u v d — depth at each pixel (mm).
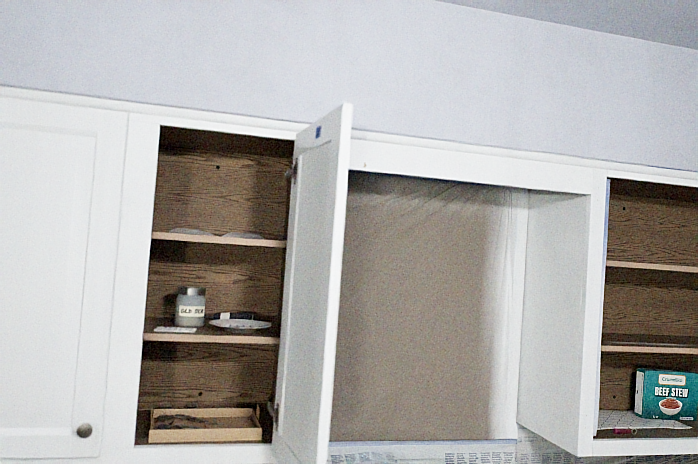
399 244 1679
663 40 1540
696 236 1979
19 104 1171
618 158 1519
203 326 1430
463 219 1728
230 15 1275
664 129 1557
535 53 1464
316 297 1092
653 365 1926
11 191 1166
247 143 1439
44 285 1177
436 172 1417
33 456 1166
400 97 1371
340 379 1629
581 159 1506
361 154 1371
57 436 1178
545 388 1659
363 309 1645
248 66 1283
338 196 1014
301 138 1270
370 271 1654
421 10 1388
